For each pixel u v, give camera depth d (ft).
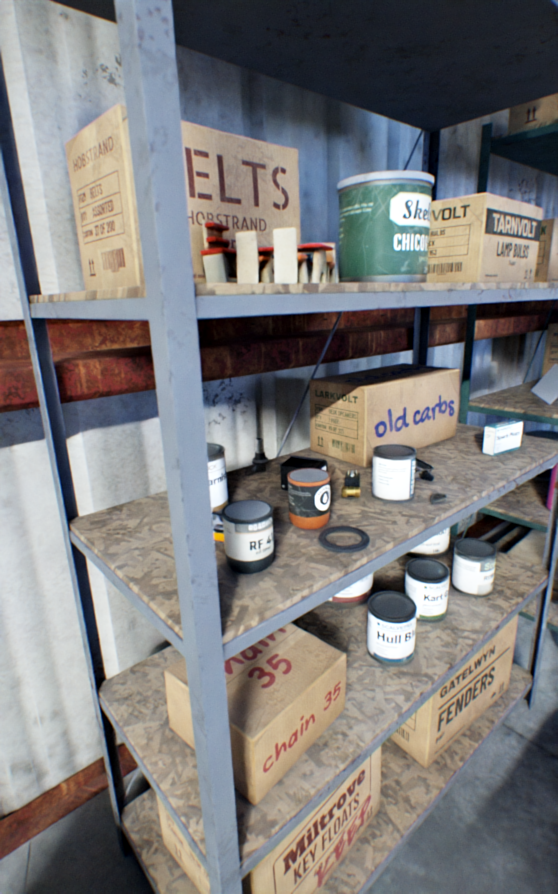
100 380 3.129
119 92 3.462
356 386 3.745
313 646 3.130
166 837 3.500
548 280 5.434
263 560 2.379
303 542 2.704
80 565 3.219
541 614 4.886
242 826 2.500
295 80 3.471
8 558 3.608
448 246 3.061
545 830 3.958
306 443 5.499
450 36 2.944
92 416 3.808
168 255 1.459
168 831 3.432
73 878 3.727
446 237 3.058
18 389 2.823
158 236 1.427
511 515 5.974
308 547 2.648
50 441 2.848
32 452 3.568
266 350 3.984
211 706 1.968
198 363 1.603
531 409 5.602
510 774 4.427
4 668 3.753
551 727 4.892
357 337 4.696
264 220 2.730
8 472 3.488
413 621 3.506
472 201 2.906
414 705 3.258
